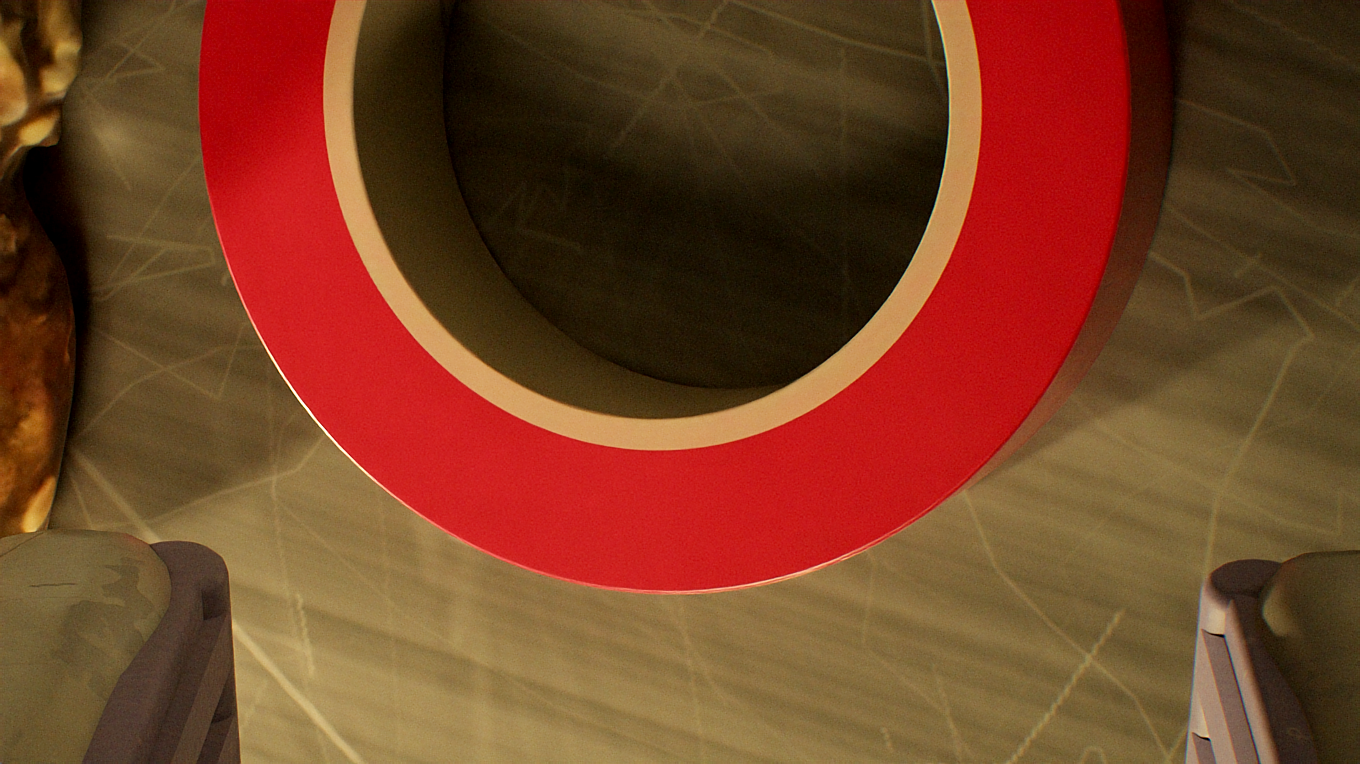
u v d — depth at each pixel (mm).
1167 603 205
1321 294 199
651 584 203
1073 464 206
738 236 213
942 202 192
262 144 209
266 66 208
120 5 228
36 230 228
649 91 214
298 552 229
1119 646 207
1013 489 208
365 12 205
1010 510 208
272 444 228
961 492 210
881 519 196
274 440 228
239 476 230
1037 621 209
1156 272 203
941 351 193
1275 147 199
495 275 218
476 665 225
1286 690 113
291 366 210
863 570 213
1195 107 200
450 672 225
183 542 126
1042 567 208
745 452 199
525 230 219
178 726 117
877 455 196
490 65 218
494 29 218
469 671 225
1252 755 112
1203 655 120
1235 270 201
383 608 227
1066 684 209
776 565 199
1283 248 199
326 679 229
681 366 216
